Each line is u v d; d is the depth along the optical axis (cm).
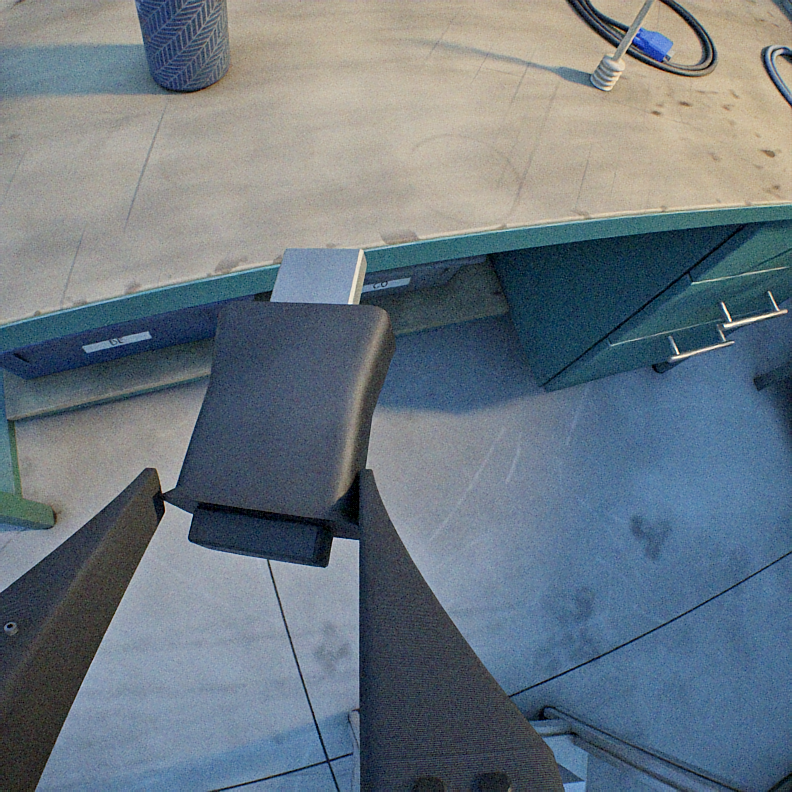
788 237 53.1
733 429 126.9
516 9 41.6
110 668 86.5
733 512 119.3
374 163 32.7
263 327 17.2
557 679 100.1
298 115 33.0
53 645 9.0
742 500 120.9
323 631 96.1
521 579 105.6
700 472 121.0
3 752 6.9
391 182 32.4
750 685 105.9
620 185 36.1
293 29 35.8
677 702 102.2
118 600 12.2
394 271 87.9
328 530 15.7
